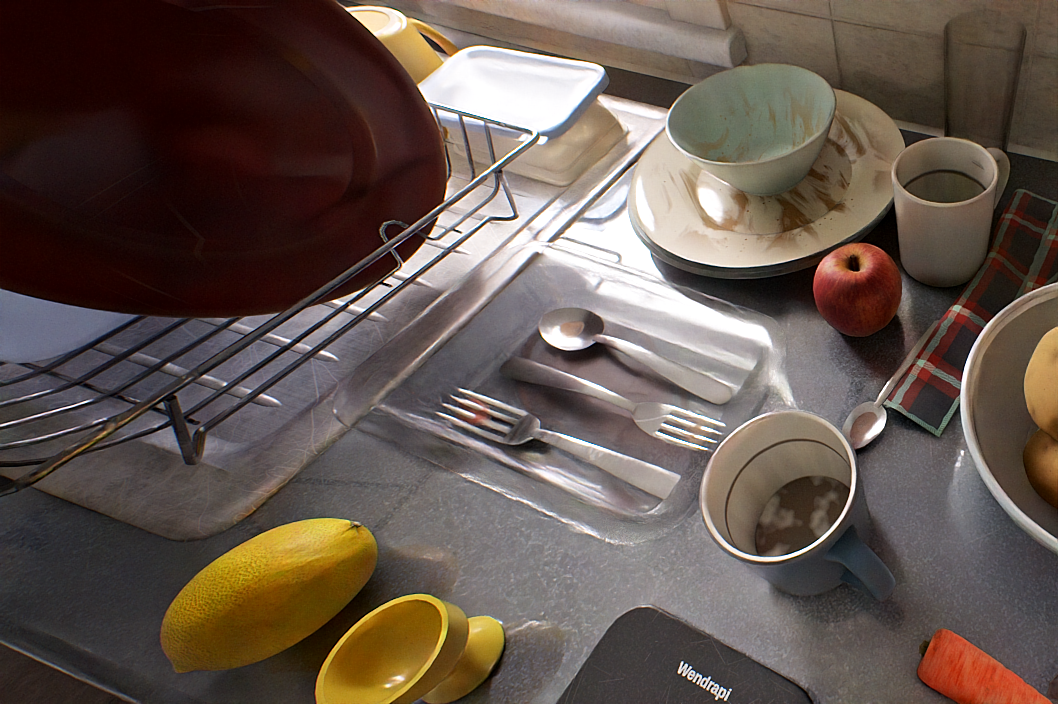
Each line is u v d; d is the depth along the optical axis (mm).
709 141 518
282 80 403
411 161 463
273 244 410
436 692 308
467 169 577
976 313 445
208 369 340
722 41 570
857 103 569
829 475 367
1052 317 381
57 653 335
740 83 527
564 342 435
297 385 432
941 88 556
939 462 386
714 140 523
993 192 410
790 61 592
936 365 412
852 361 434
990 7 479
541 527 364
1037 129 555
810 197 513
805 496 366
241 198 397
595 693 298
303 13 399
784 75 525
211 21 375
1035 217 516
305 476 387
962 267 454
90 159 348
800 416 302
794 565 265
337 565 314
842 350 440
